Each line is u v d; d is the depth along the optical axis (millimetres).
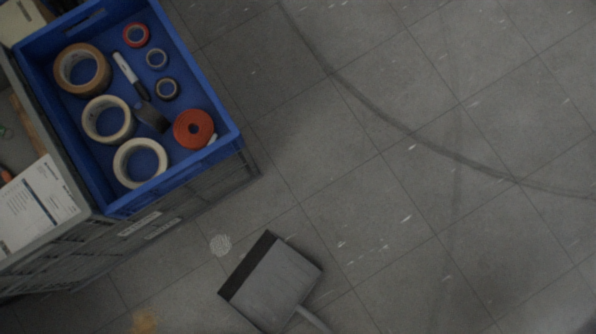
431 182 1618
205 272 1580
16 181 1074
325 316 1554
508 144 1636
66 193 1070
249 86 1678
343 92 1671
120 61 1128
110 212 984
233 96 1672
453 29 1702
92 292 1574
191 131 1117
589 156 1626
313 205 1610
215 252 1589
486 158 1629
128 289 1574
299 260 1579
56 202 1065
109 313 1563
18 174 1106
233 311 1559
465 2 1717
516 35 1696
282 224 1601
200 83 1033
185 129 1096
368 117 1656
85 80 1139
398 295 1562
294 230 1598
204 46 1702
